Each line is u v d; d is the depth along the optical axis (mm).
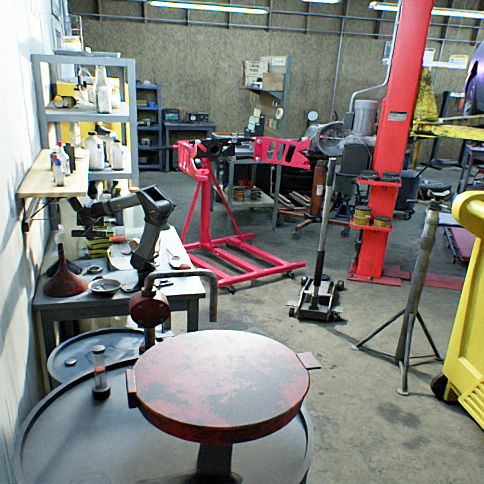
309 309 3319
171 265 2102
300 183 6154
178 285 1915
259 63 4980
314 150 4788
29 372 1598
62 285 1781
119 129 3274
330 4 7999
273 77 4575
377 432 2344
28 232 1774
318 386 2666
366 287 3932
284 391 957
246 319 3341
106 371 1235
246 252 4557
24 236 1679
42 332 1965
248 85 5044
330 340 3129
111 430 1037
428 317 3489
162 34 7441
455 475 2112
